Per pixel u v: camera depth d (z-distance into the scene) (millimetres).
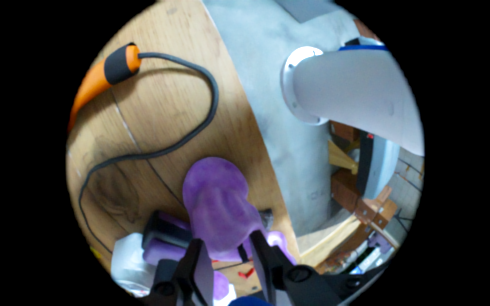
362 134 918
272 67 991
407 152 1457
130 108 129
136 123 139
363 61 70
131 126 138
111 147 136
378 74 59
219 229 100
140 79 120
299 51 152
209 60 139
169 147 161
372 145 831
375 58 57
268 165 221
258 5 700
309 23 862
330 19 856
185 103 152
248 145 198
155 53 94
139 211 183
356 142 1458
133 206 177
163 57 103
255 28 811
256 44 878
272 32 855
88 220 145
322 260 4028
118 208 168
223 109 169
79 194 124
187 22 107
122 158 141
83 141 110
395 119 60
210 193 143
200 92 152
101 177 141
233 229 99
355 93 89
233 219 107
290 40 919
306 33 912
